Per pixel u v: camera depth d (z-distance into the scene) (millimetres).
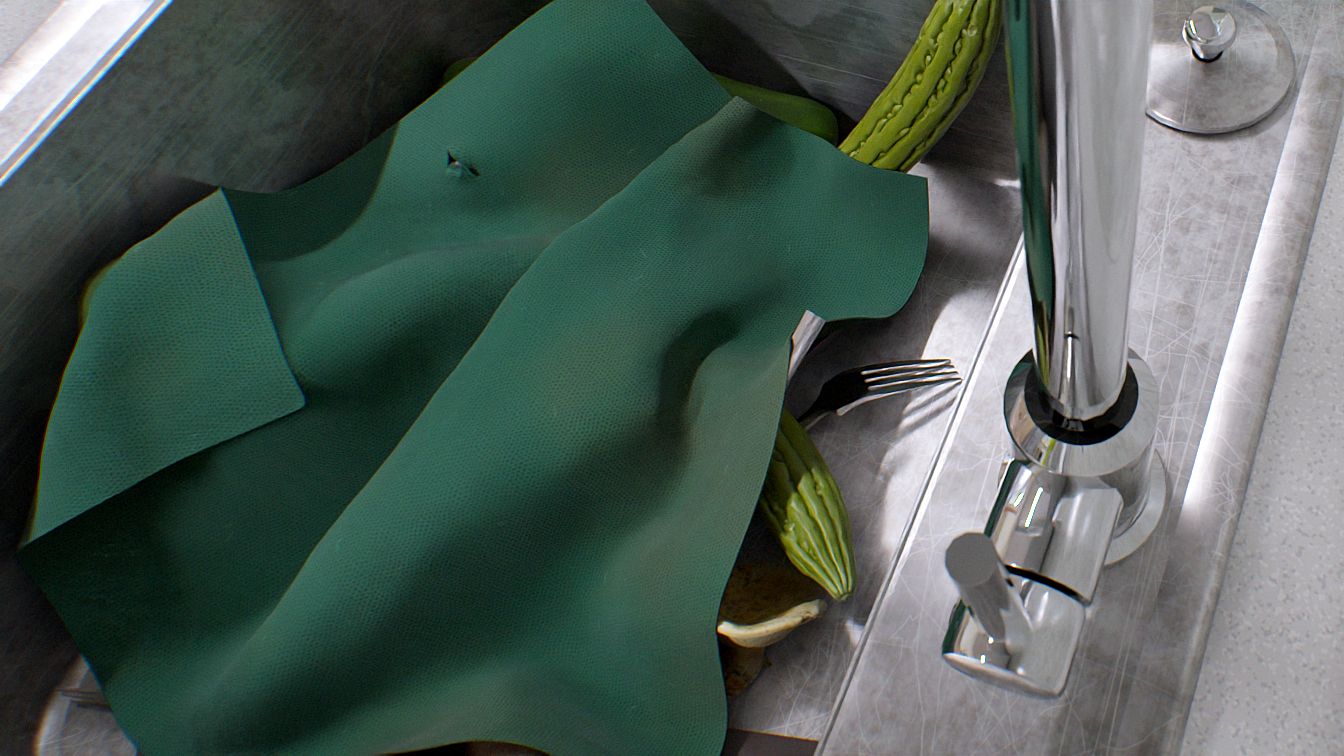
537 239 568
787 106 626
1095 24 170
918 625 365
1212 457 390
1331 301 423
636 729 495
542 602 519
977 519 382
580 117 575
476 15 652
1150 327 416
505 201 581
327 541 485
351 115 599
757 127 606
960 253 628
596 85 570
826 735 351
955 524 381
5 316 464
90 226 487
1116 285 245
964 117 621
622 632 506
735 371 544
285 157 568
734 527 491
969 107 613
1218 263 429
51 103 467
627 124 584
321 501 522
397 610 484
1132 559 375
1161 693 353
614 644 510
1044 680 299
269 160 560
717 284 564
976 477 389
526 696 484
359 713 489
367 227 568
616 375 514
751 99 617
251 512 511
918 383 574
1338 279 428
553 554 517
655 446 519
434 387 532
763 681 520
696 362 549
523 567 511
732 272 576
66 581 489
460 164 571
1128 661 359
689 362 547
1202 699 356
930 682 357
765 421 507
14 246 461
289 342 489
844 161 595
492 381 511
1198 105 455
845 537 505
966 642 301
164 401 476
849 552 502
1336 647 364
